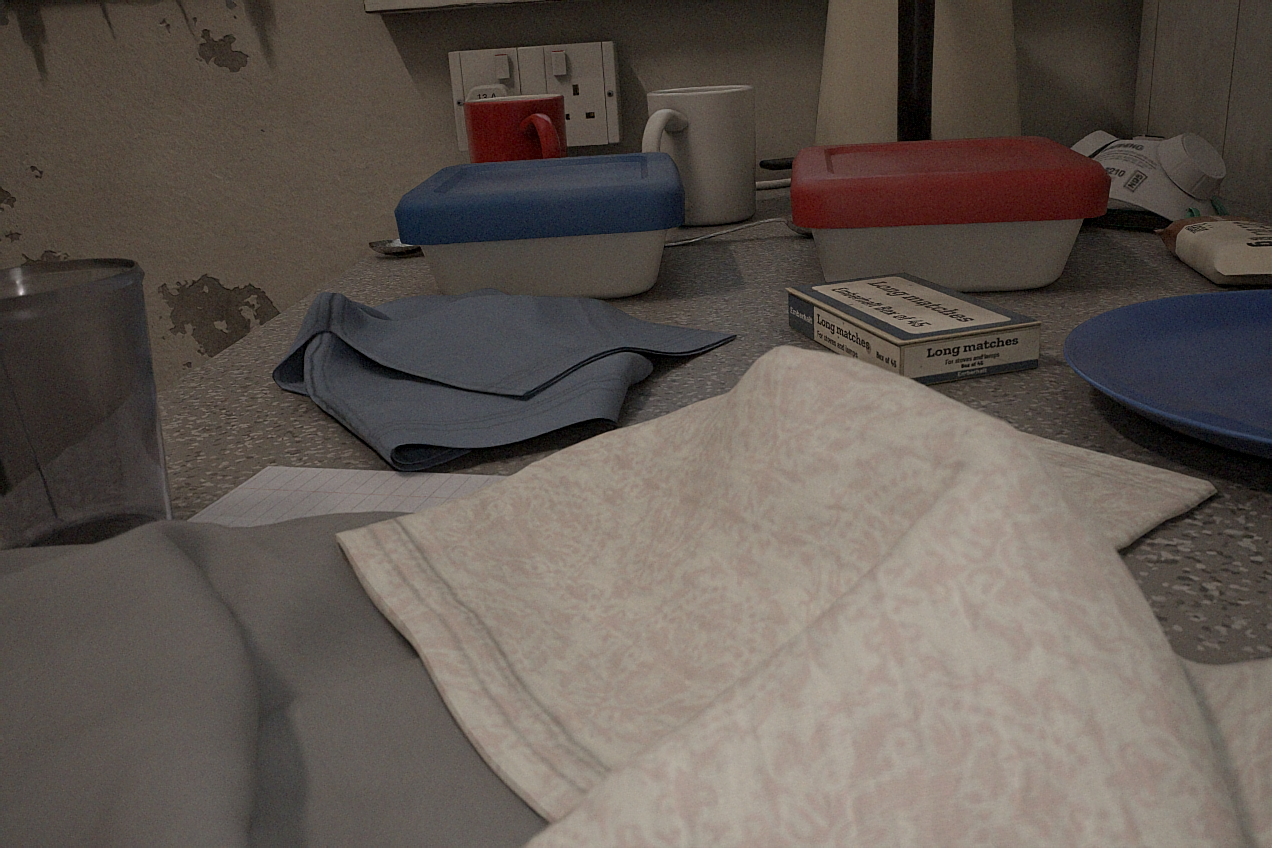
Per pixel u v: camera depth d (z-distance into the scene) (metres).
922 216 0.542
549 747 0.211
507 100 0.903
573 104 0.972
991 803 0.162
